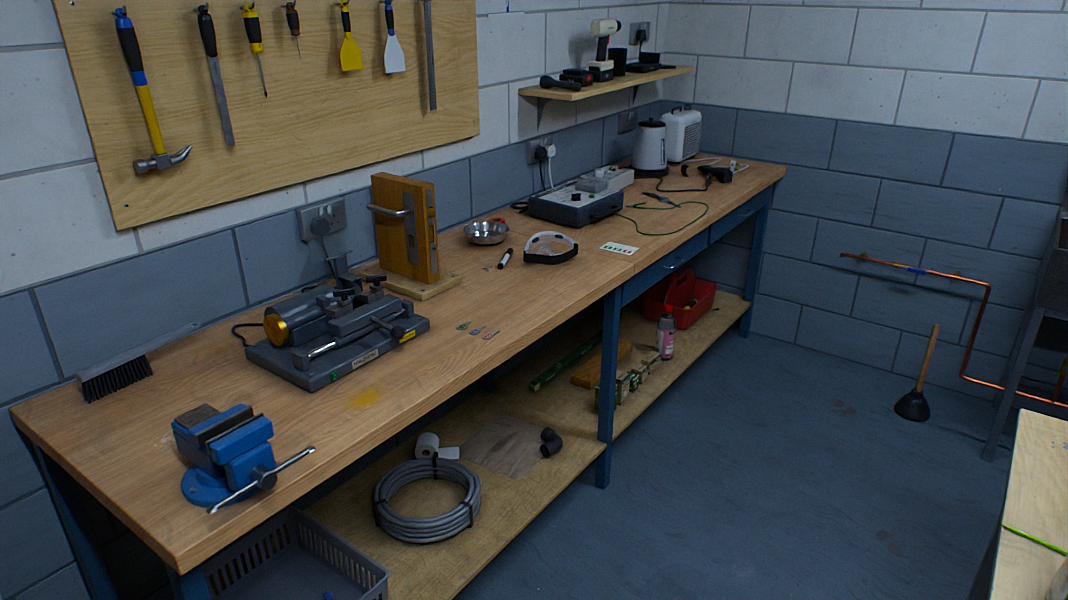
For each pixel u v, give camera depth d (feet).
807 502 7.932
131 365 4.804
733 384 10.207
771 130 10.309
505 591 6.792
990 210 8.977
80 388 4.766
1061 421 4.632
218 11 4.973
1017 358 7.974
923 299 9.854
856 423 9.323
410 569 6.183
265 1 5.241
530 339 5.583
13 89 4.180
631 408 8.467
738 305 11.088
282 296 6.171
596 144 9.905
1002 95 8.476
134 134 4.727
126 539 5.552
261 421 3.672
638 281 7.361
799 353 11.038
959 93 8.735
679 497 8.009
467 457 7.608
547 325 5.746
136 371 4.820
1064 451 4.342
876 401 9.801
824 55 9.519
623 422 8.203
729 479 8.293
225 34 5.058
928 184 9.314
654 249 7.158
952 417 9.448
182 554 3.422
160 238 5.144
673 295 10.483
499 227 7.517
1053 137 8.320
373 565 5.669
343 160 6.224
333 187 6.316
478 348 5.272
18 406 4.569
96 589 5.155
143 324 5.209
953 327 9.743
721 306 11.055
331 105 5.967
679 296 10.699
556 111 8.882
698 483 8.228
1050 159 8.412
